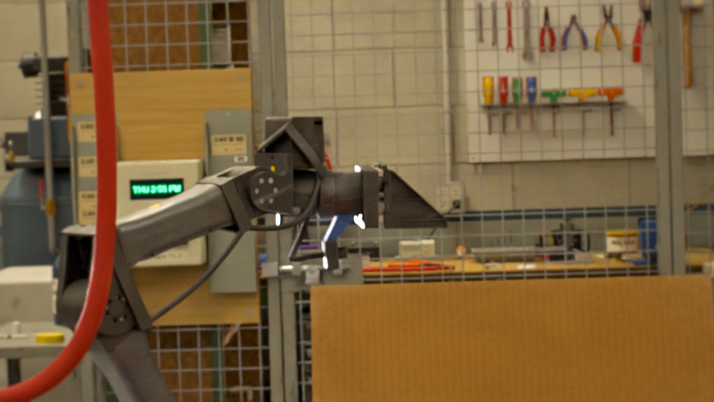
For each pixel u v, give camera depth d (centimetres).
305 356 627.0
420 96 685.2
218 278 474.4
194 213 232.4
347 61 685.3
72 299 225.8
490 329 194.2
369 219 241.7
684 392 192.4
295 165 241.3
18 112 689.7
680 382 192.6
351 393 193.5
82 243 228.9
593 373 193.0
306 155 241.3
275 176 238.3
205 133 472.2
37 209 629.1
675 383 192.6
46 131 617.4
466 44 681.9
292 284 478.9
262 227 236.8
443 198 682.0
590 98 681.7
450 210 673.2
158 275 478.4
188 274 478.1
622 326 193.8
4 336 513.8
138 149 476.8
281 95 476.6
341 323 194.9
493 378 193.3
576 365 193.2
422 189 687.0
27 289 563.3
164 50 490.7
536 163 685.3
